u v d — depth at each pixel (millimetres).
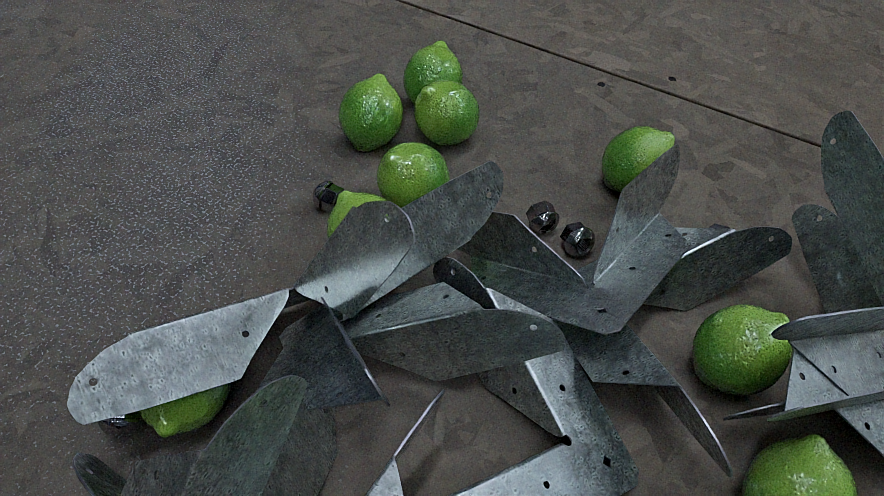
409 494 396
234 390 440
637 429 428
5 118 631
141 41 730
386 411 432
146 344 384
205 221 545
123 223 541
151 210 552
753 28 784
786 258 534
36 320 474
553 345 402
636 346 419
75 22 755
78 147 605
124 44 725
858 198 454
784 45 760
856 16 812
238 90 671
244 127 631
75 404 353
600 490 387
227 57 712
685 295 488
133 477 322
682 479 406
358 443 417
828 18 806
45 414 424
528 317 396
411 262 451
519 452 416
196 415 393
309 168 593
